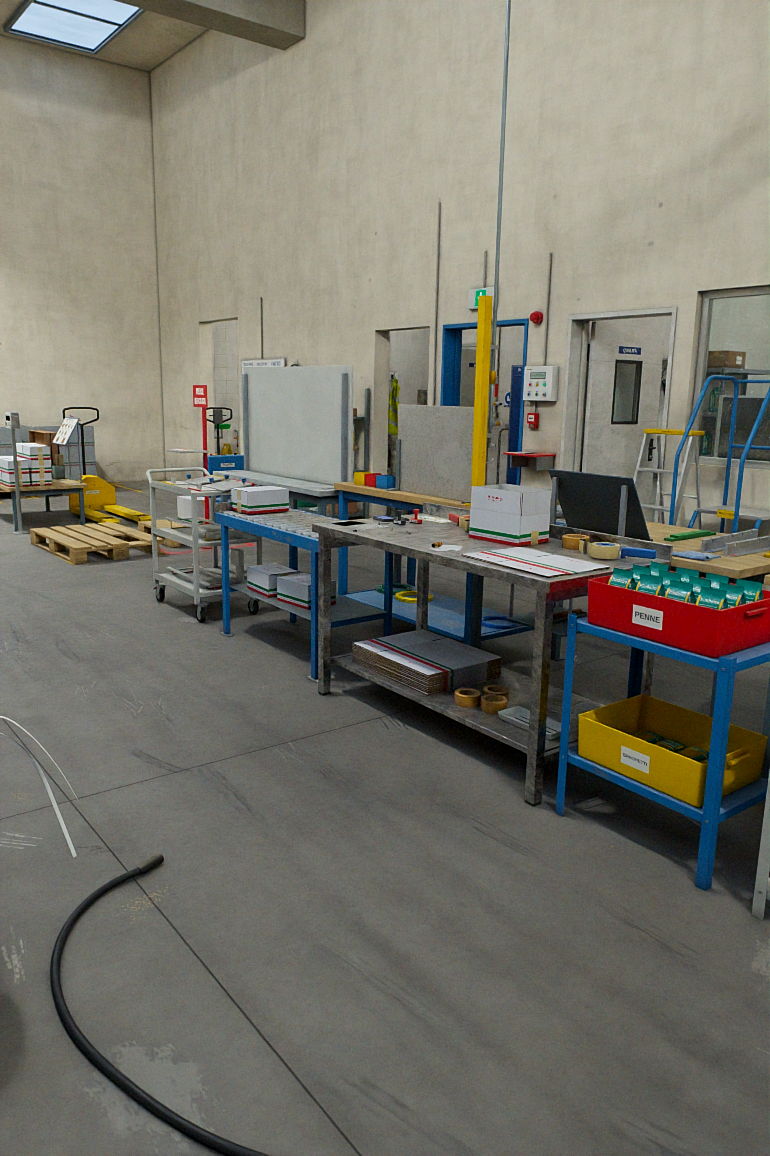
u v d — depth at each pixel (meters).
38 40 11.224
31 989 2.109
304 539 4.297
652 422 7.576
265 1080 1.844
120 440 13.163
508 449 10.100
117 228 12.561
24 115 11.554
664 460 6.299
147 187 12.716
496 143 7.250
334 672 4.521
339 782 3.253
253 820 2.955
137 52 11.722
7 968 2.183
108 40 11.183
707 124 5.730
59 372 12.435
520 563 3.138
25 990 2.105
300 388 5.851
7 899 2.476
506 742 3.251
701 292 5.959
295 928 2.366
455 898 2.520
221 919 2.401
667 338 7.822
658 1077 1.871
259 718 3.871
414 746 3.596
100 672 4.454
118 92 12.227
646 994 2.130
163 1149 1.673
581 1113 1.774
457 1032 1.992
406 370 11.294
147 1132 1.710
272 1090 1.818
